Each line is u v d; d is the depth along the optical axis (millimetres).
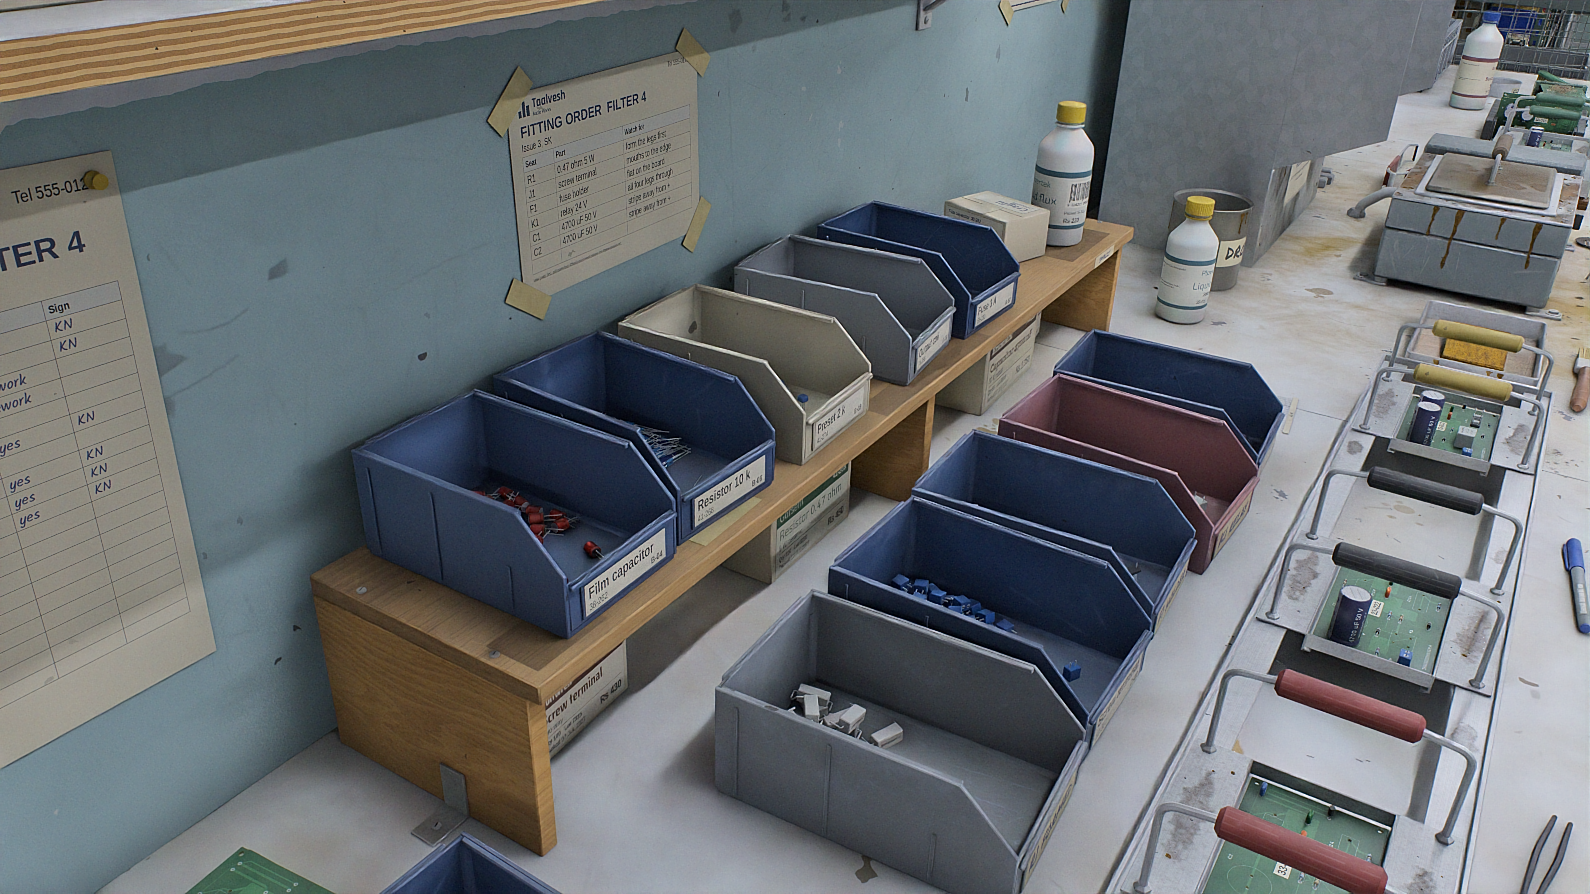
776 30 1043
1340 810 784
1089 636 910
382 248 746
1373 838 715
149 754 703
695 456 885
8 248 560
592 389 919
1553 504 1144
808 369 976
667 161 962
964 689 805
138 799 705
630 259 958
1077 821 769
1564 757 835
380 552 759
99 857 693
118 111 587
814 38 1098
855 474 1125
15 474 592
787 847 743
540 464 806
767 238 1124
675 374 875
